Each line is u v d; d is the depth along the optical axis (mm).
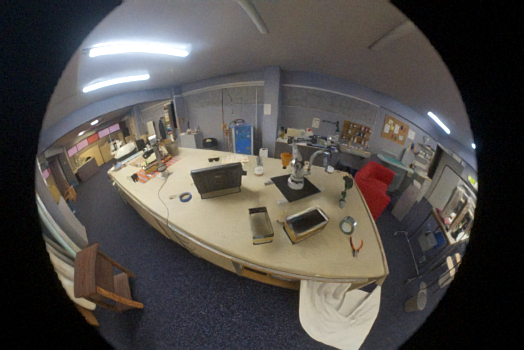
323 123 2413
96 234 967
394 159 1908
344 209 865
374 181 1915
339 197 990
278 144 2460
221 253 653
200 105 3013
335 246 612
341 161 2557
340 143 2399
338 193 1037
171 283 902
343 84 1732
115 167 1300
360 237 629
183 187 1086
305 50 979
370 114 1817
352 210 847
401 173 1723
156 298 687
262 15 425
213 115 3142
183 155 1751
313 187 1055
